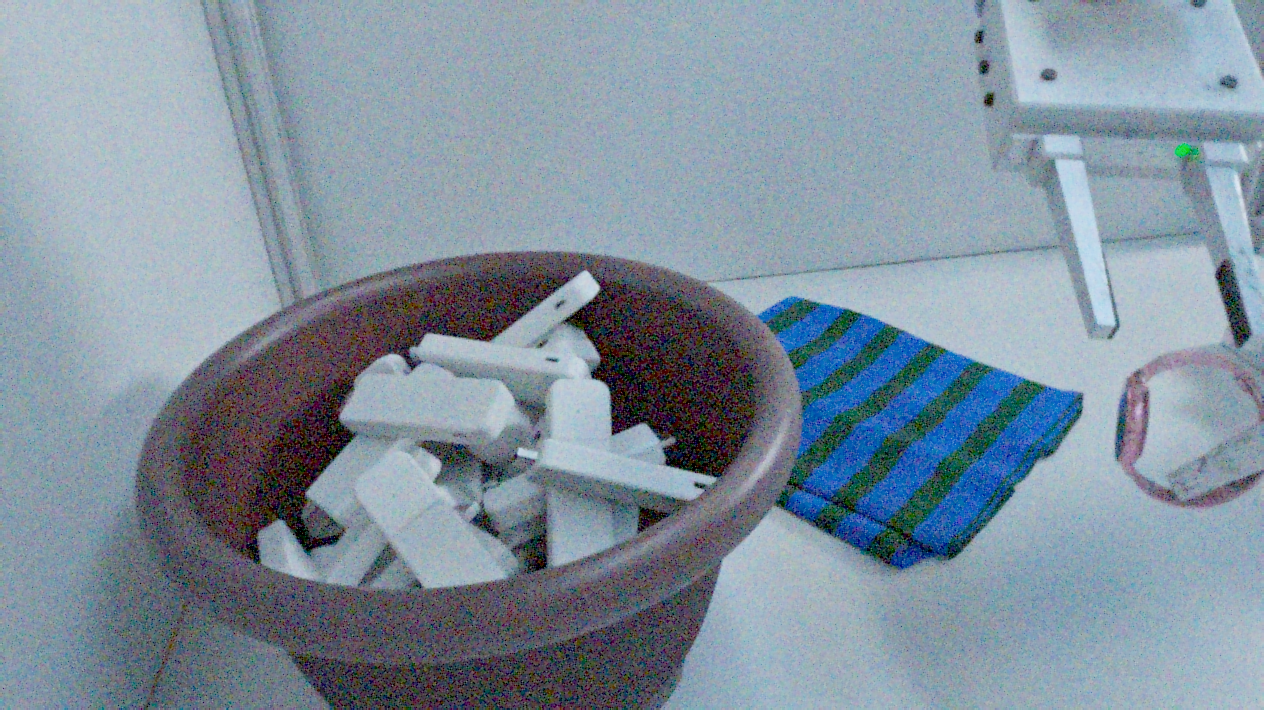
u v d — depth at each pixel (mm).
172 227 581
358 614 315
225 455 452
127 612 471
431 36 733
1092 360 717
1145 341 737
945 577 529
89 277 469
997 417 644
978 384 676
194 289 606
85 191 474
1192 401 663
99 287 478
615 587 325
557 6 733
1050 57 364
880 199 848
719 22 754
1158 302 790
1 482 378
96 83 498
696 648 495
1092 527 558
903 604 513
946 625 499
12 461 387
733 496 356
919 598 516
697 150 805
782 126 803
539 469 425
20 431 395
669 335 525
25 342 406
